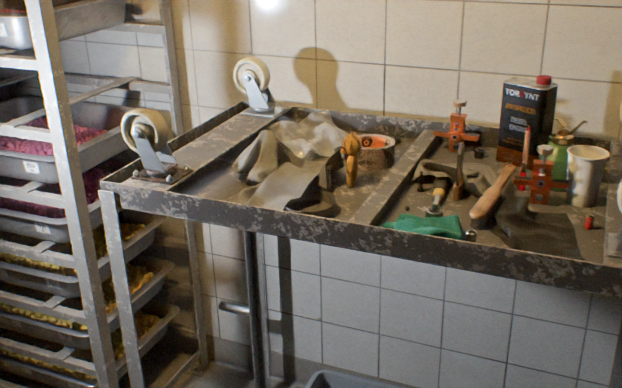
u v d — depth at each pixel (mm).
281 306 2268
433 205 1308
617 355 1765
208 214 1312
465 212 1343
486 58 1693
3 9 2115
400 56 1777
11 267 1930
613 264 1048
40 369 2069
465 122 1778
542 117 1479
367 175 1525
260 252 2091
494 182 1464
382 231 1176
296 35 1868
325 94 1903
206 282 2358
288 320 2280
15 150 1979
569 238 1233
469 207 1364
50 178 1772
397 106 1834
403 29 1746
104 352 1889
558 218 1309
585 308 1850
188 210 1328
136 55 2100
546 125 1500
